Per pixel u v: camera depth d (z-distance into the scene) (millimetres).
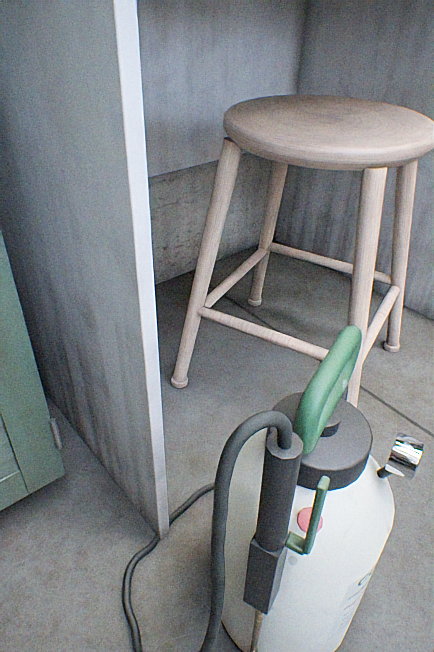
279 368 1024
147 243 433
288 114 752
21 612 632
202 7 961
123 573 675
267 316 1174
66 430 877
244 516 462
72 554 695
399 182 834
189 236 1274
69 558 690
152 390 536
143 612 635
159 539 711
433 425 907
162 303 1208
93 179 440
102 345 590
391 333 1049
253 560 409
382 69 1043
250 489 465
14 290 514
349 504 438
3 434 604
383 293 1260
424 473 820
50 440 654
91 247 502
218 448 852
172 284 1279
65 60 398
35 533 719
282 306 1209
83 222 494
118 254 458
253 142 657
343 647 608
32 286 736
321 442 429
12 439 610
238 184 1299
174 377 966
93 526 730
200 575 675
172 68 982
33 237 642
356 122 724
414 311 1205
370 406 942
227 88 1092
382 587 668
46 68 429
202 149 1128
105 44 344
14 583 661
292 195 1377
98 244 485
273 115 744
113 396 631
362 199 650
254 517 455
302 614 485
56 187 515
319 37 1129
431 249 1111
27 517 739
